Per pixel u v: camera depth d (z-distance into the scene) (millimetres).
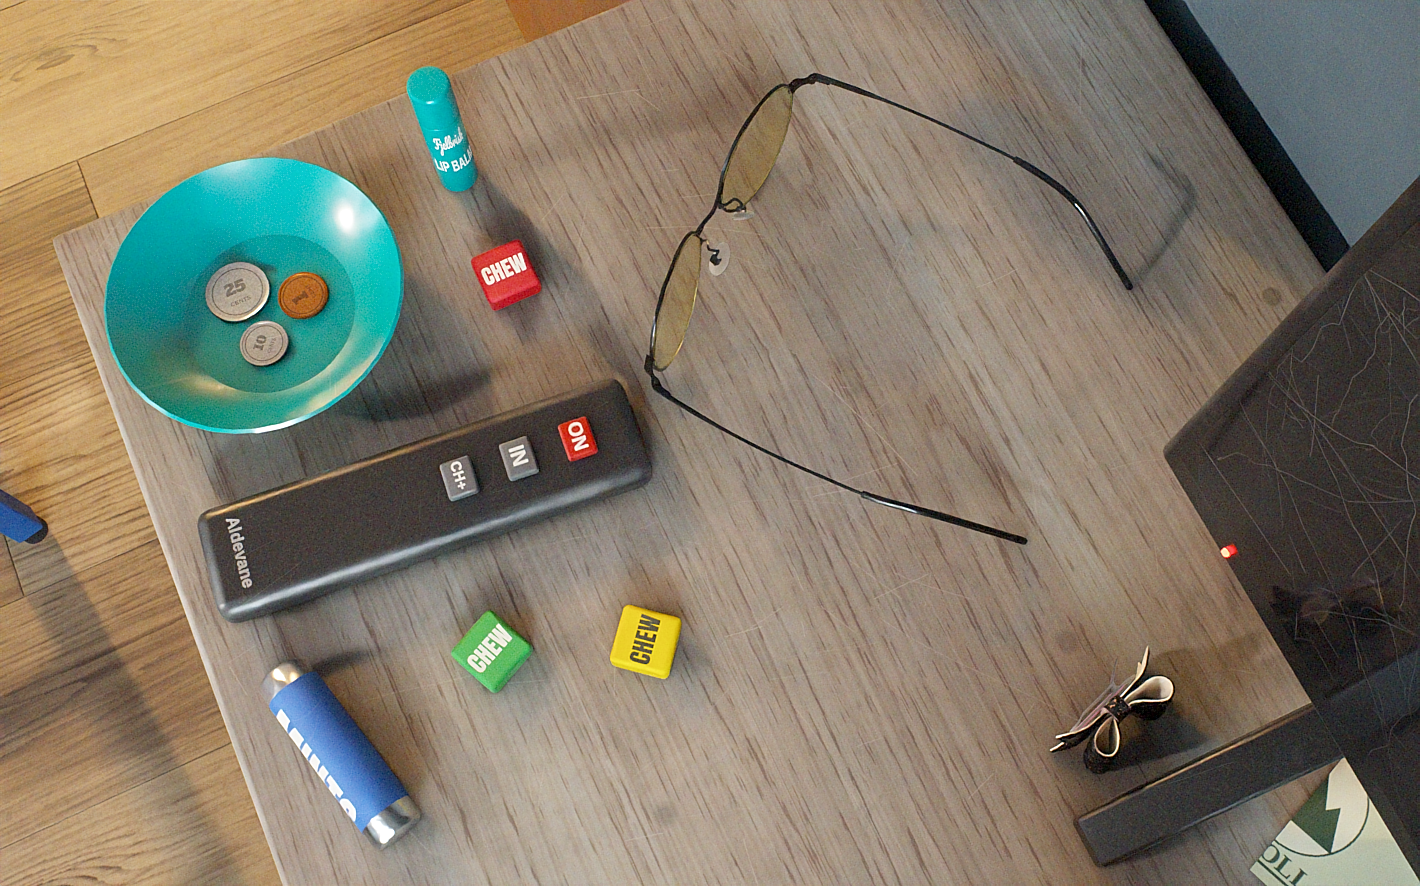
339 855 493
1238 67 591
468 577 523
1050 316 552
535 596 520
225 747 1275
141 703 1288
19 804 1261
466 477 514
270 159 551
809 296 556
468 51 1498
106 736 1279
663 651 503
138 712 1286
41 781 1267
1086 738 497
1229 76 599
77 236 569
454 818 496
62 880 1241
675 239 565
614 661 503
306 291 553
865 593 519
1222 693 506
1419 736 398
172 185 1453
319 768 488
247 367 546
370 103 1480
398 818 479
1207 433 440
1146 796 476
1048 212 566
